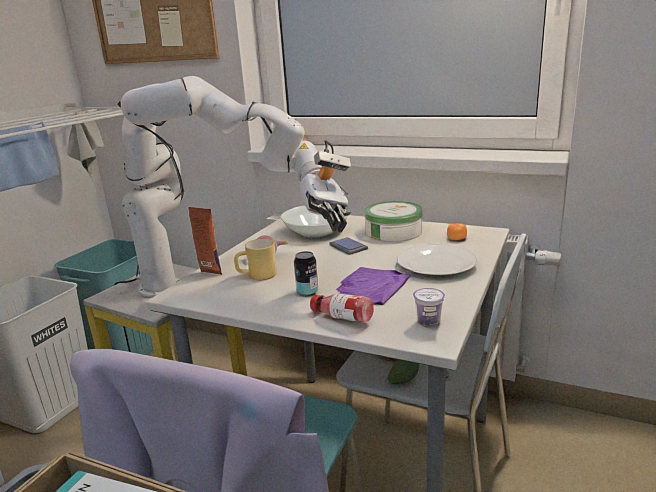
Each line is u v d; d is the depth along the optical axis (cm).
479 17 176.4
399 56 192.0
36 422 200.6
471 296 128.0
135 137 137.7
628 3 147.5
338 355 237.0
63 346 205.2
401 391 141.4
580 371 192.2
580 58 157.1
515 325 185.9
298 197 216.2
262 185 221.6
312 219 184.5
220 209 235.8
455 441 185.7
